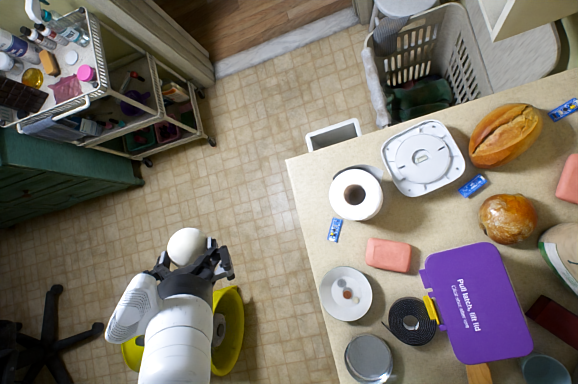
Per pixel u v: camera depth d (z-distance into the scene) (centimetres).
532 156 74.6
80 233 218.6
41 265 224.7
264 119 191.9
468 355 63.6
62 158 158.6
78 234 219.0
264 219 187.2
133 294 40.3
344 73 181.8
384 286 80.4
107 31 144.8
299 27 190.6
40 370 210.2
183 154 203.8
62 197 191.2
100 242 214.1
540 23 66.1
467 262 64.9
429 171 75.9
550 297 71.8
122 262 208.8
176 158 204.9
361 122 177.3
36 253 226.5
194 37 208.2
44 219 227.1
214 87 201.9
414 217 79.8
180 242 57.4
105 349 206.9
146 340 40.2
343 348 81.7
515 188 75.0
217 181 196.6
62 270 220.0
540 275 72.5
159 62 165.4
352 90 180.0
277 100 190.7
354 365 80.7
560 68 84.6
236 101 197.4
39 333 220.5
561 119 73.8
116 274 209.2
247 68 197.2
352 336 81.4
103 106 165.9
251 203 190.0
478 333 63.5
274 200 186.5
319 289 81.6
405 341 75.5
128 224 209.9
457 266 65.3
